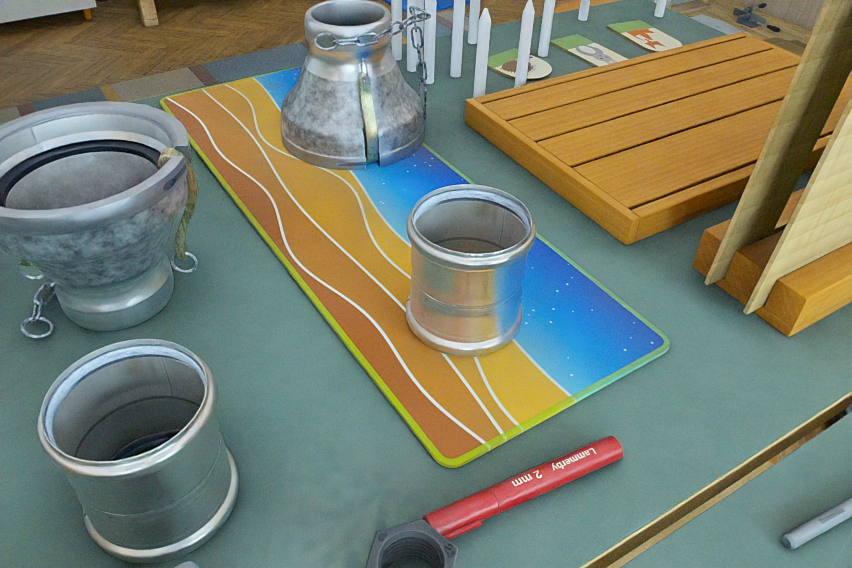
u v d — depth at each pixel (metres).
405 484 0.433
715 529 0.415
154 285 0.526
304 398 0.483
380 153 0.696
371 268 0.585
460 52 0.862
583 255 0.613
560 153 0.690
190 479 0.363
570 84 0.812
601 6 1.100
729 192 0.669
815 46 0.433
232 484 0.413
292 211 0.643
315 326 0.536
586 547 0.404
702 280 0.592
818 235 0.524
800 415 0.483
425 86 0.743
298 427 0.464
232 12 3.125
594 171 0.666
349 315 0.541
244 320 0.539
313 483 0.432
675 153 0.698
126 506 0.351
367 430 0.464
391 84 0.692
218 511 0.398
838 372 0.515
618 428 0.471
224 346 0.518
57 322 0.531
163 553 0.380
